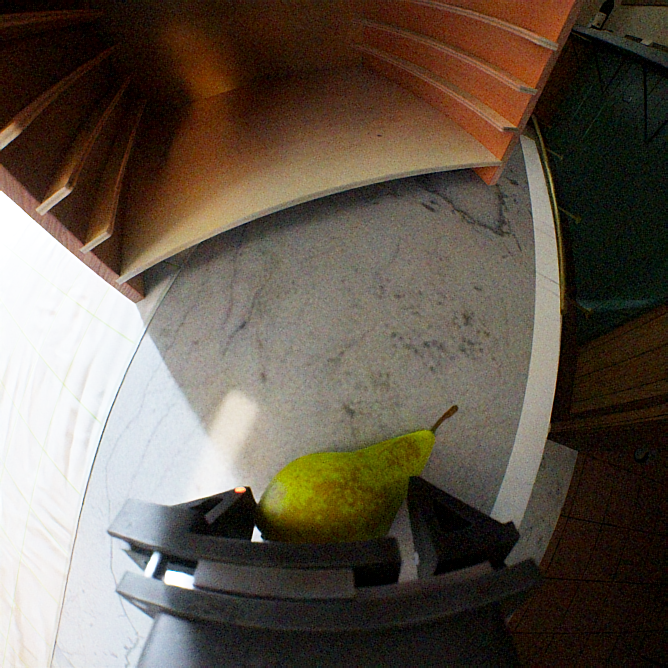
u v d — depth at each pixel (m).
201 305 0.178
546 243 0.198
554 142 1.326
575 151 1.025
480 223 0.199
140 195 0.178
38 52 0.050
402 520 0.131
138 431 0.149
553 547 0.697
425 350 0.164
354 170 0.173
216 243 0.196
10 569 0.091
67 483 0.131
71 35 0.073
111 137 0.150
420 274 0.182
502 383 0.155
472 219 0.200
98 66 0.116
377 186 0.212
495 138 0.175
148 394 0.158
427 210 0.202
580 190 0.980
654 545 0.571
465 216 0.201
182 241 0.155
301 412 0.154
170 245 0.155
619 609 0.484
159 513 0.062
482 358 0.161
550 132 1.401
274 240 0.194
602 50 0.591
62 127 0.084
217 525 0.072
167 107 0.232
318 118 0.204
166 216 0.165
